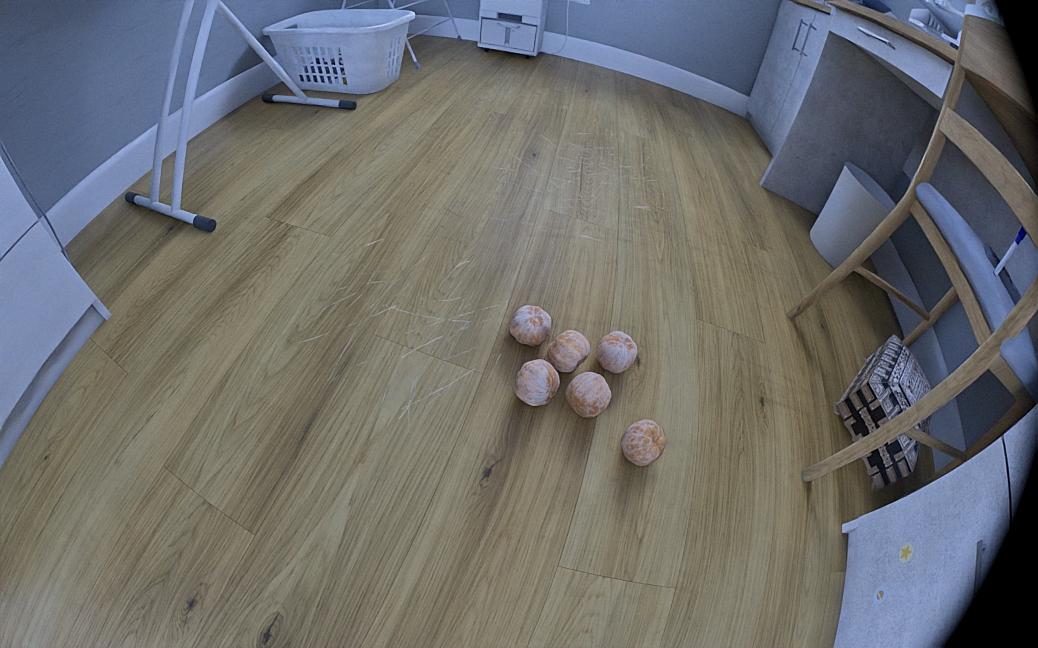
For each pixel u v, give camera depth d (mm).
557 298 678
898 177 599
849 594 204
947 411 280
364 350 610
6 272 382
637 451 438
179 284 703
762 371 549
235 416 527
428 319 650
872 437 274
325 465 486
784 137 841
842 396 470
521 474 476
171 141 1069
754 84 1290
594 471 471
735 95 1407
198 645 291
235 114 1251
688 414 513
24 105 549
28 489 378
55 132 671
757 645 233
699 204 890
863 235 604
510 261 739
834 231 700
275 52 1369
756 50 1193
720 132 1259
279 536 414
